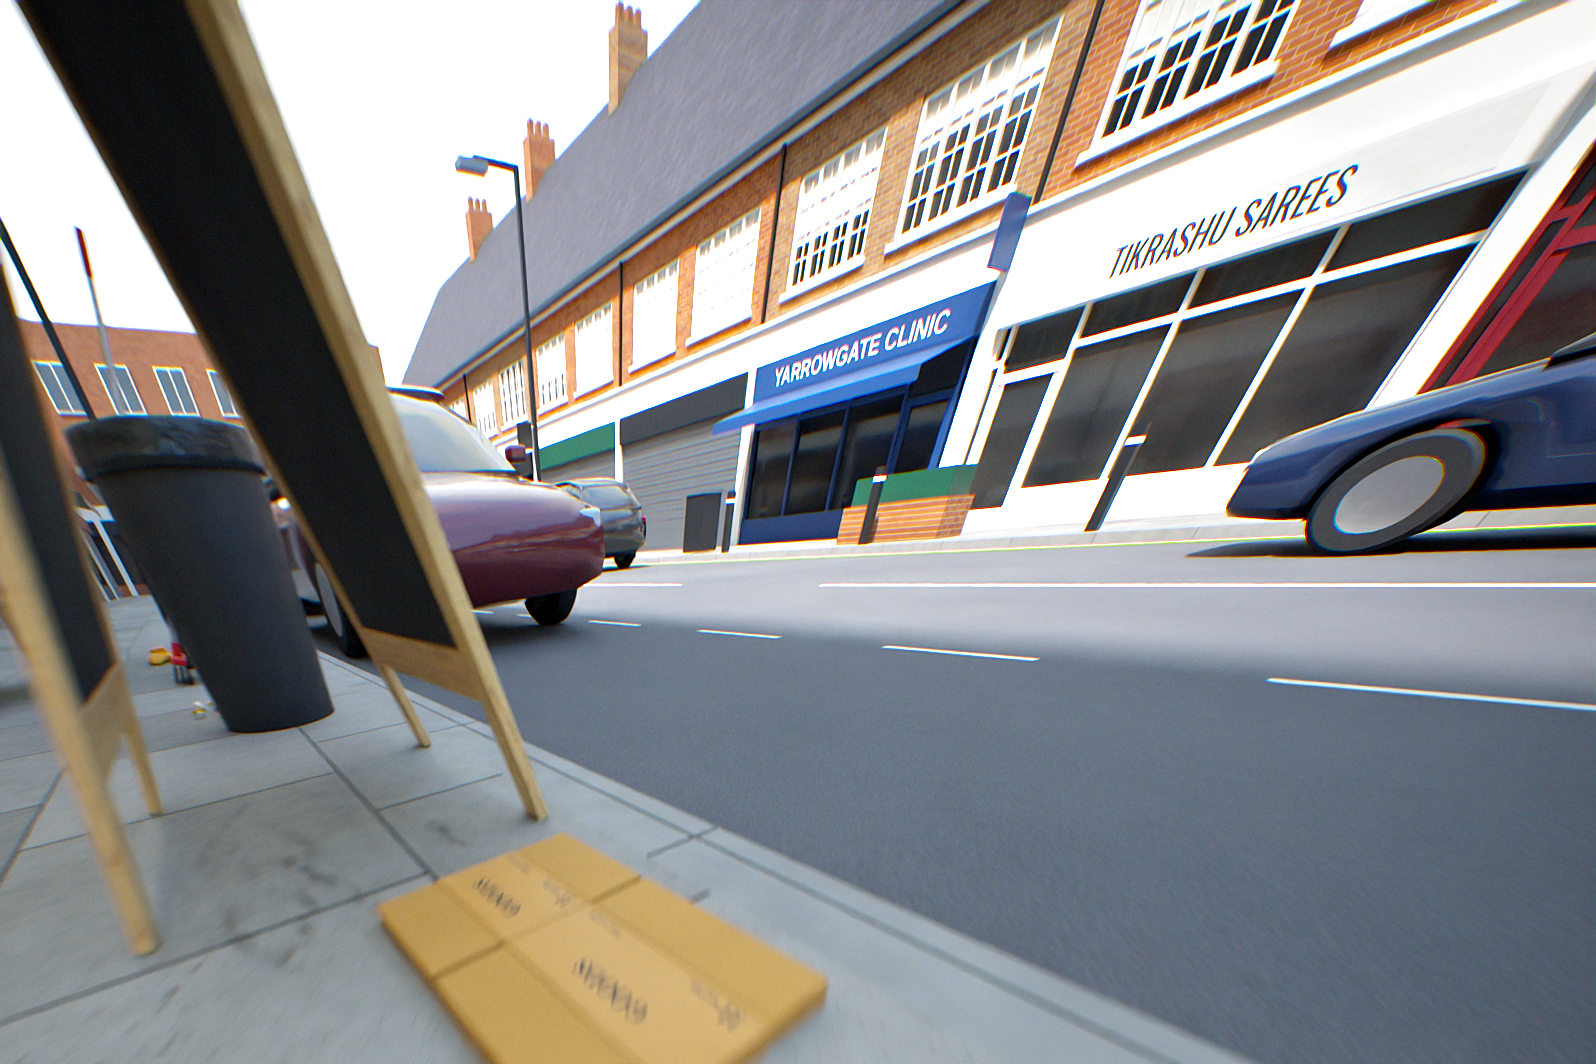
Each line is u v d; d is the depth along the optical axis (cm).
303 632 140.6
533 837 78.8
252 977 56.6
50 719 46.5
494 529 267.2
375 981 54.4
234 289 56.6
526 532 276.1
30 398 63.1
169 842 88.0
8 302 62.7
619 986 46.5
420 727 117.3
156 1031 50.9
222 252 53.6
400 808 92.2
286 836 86.2
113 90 51.3
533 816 84.4
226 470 113.1
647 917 54.7
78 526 75.1
